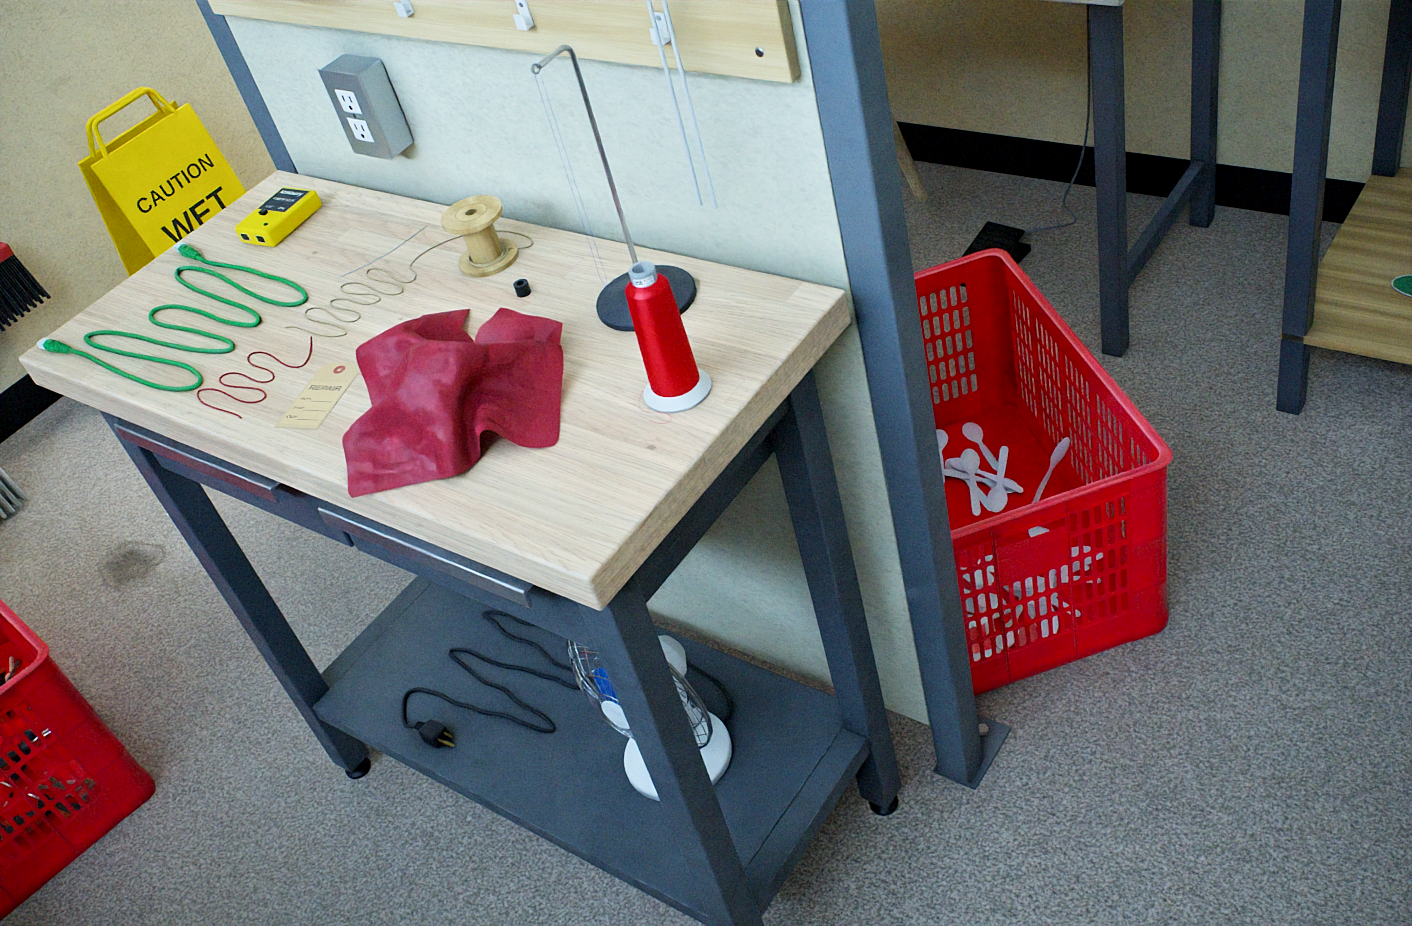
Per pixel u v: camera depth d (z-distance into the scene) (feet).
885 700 6.468
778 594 6.389
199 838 7.326
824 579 5.454
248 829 7.301
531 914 6.558
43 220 10.454
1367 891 5.789
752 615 6.657
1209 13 8.388
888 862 6.362
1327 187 9.006
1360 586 6.942
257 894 6.979
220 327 5.368
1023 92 9.867
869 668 5.891
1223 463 7.759
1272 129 8.973
